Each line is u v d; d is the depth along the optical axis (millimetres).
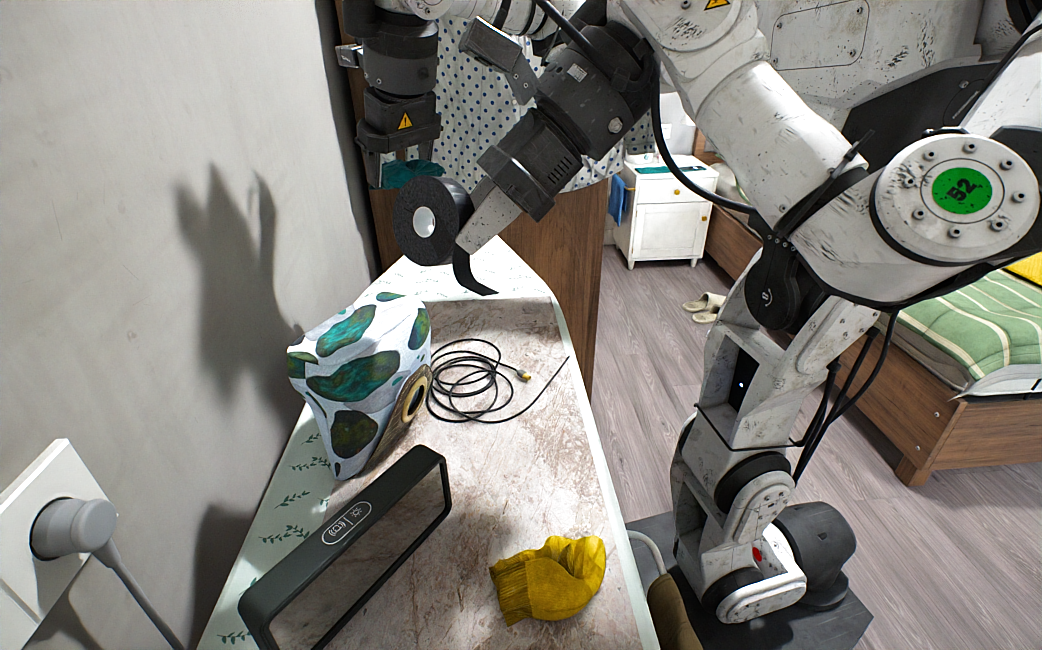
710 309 2509
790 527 1079
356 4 518
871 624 1244
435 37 578
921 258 289
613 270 2984
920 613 1266
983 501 1556
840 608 1113
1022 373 1357
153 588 437
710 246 2916
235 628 411
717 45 351
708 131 385
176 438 478
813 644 1050
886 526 1482
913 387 1542
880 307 389
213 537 530
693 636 459
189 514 492
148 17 468
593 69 390
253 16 686
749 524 821
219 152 581
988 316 1372
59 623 344
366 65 587
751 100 354
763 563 1090
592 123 400
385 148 638
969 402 1440
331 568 380
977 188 277
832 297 642
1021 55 327
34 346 336
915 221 282
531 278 962
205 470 522
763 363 710
